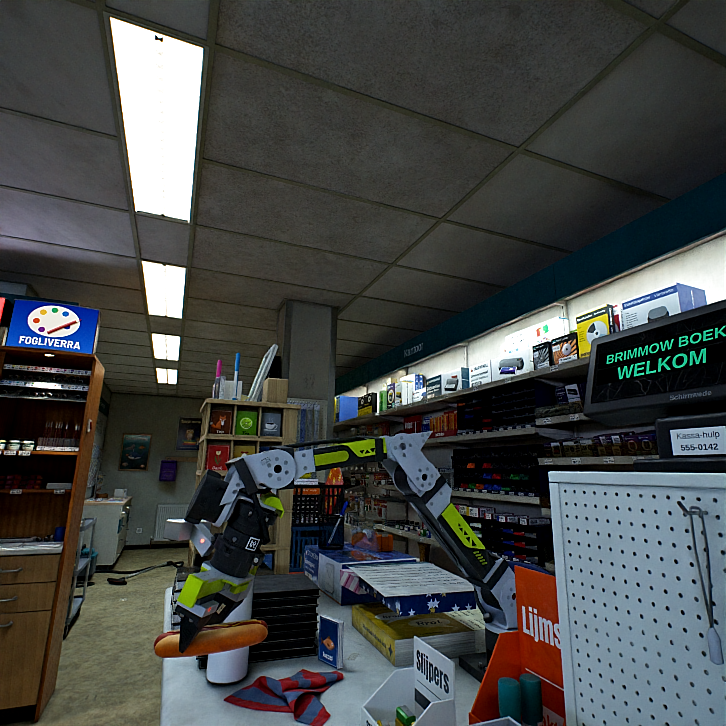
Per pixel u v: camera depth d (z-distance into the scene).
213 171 2.076
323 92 1.631
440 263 2.950
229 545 0.638
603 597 0.435
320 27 1.391
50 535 3.031
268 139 1.868
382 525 4.138
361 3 1.318
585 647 0.447
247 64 1.523
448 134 1.822
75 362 3.117
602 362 0.502
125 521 7.290
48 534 3.070
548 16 1.345
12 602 2.599
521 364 2.755
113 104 1.695
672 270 2.215
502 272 3.066
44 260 3.009
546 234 2.569
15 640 2.570
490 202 2.275
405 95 1.637
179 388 7.790
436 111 1.707
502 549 2.756
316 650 0.900
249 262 2.985
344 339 4.700
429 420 3.846
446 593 0.885
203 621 0.595
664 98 1.630
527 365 2.706
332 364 3.651
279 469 0.689
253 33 1.414
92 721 2.567
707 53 1.449
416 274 3.121
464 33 1.402
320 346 3.647
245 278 3.237
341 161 1.993
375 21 1.370
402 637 0.857
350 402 5.575
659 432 0.424
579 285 2.190
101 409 7.326
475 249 2.757
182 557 7.296
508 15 1.345
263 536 0.667
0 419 2.892
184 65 1.572
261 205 2.337
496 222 2.456
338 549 1.439
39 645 2.605
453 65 1.513
